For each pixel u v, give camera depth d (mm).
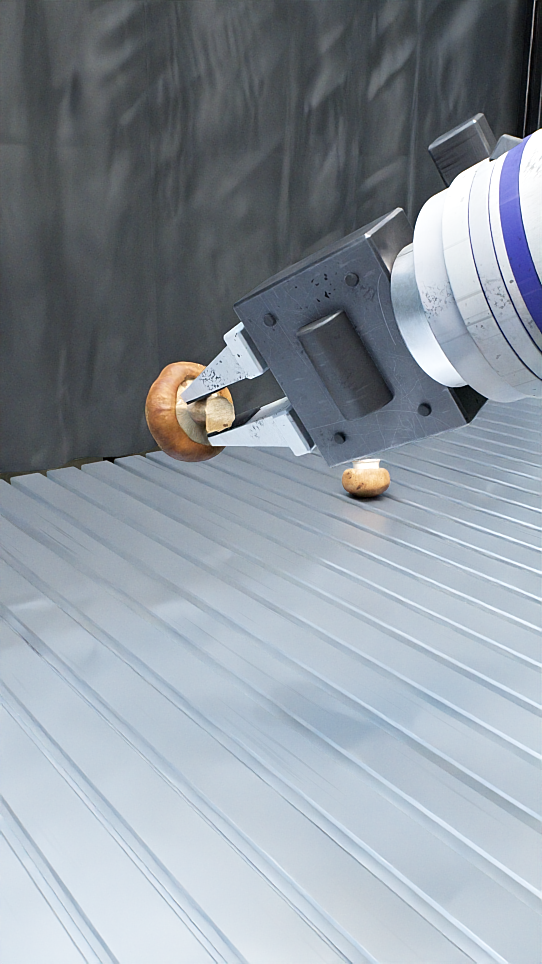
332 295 414
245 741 525
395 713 552
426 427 427
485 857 435
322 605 698
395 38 1216
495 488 974
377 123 1242
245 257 1152
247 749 518
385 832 450
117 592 733
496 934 389
